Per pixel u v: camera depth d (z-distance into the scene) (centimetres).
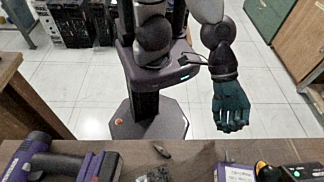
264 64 197.8
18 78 64.8
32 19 206.1
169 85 62.5
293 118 153.0
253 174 37.9
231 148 47.4
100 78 166.8
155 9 48.4
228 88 36.6
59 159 37.9
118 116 113.9
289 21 183.9
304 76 164.9
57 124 92.2
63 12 159.0
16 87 63.9
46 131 90.1
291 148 48.6
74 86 158.4
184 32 73.3
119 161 38.7
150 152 45.2
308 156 47.4
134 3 45.2
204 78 176.6
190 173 42.6
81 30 175.6
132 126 110.1
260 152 47.2
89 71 171.5
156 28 48.7
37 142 39.6
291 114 155.7
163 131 109.4
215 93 39.9
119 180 40.5
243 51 210.6
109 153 37.7
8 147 43.3
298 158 46.8
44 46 190.8
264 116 152.2
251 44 221.5
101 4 160.1
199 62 40.2
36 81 159.0
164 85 61.1
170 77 59.2
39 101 77.2
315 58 153.1
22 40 194.8
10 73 59.1
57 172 37.2
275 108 158.7
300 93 173.0
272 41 211.0
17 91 64.5
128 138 104.9
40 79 160.8
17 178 34.8
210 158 45.3
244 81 178.1
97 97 152.5
